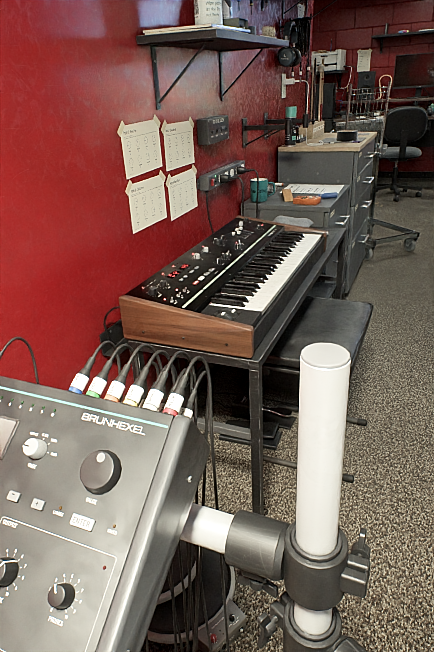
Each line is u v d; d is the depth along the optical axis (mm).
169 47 1554
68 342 1280
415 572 1321
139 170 1482
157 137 1552
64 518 436
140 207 1513
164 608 1208
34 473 464
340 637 504
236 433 1252
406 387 2089
